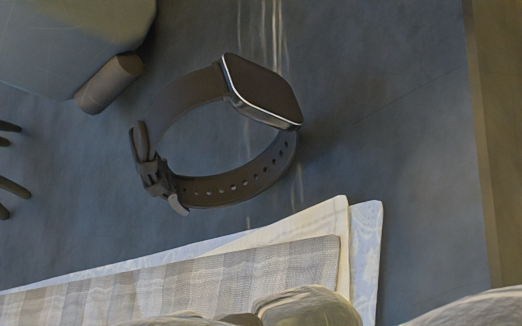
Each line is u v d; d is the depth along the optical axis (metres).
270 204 0.385
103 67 0.458
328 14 0.392
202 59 0.441
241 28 0.428
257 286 0.371
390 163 0.349
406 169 0.343
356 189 0.356
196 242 0.409
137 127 0.364
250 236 0.383
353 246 0.347
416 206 0.336
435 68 0.347
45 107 0.523
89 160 0.481
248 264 0.377
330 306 0.201
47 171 0.504
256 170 0.390
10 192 0.523
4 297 0.493
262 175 0.387
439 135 0.337
